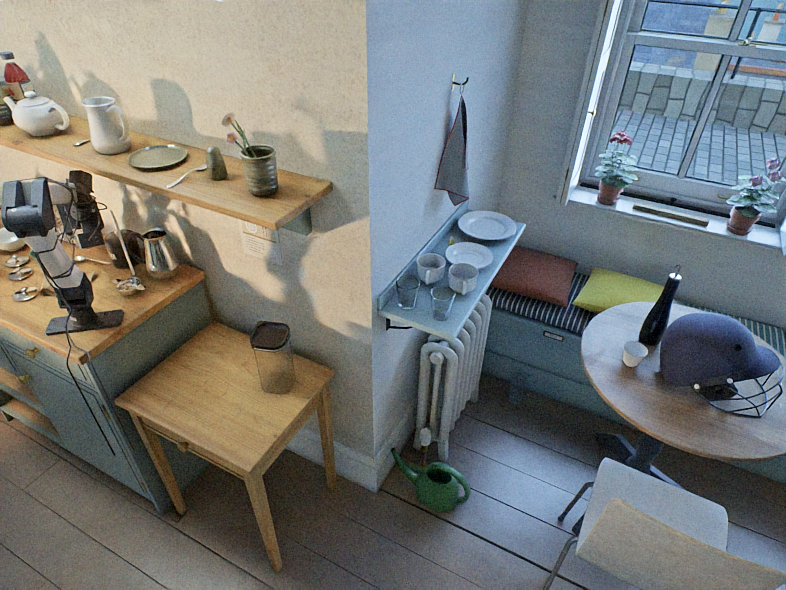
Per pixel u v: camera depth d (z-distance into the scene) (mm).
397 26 1155
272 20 1136
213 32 1227
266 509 1562
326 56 1123
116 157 1401
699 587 1179
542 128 2230
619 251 2370
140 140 1498
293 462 2146
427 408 2117
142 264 1767
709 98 2048
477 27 1590
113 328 1507
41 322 1522
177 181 1282
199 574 1788
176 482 1968
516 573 1809
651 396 1506
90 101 1388
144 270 1739
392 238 1484
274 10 1121
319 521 1946
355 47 1080
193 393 1576
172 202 1665
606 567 1347
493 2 1650
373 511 1981
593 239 2397
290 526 1929
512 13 1854
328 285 1530
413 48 1255
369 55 1087
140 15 1303
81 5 1379
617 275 2240
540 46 2059
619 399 1495
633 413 1455
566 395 2387
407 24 1193
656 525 1096
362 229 1347
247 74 1248
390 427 2019
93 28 1405
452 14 1398
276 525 1931
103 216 1907
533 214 2469
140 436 1725
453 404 2028
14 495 2008
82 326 1485
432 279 1611
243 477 1472
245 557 1836
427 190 1620
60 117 1511
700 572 1134
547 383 2401
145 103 1471
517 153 2342
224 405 1541
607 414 2335
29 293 1611
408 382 2057
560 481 2097
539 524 1952
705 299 2305
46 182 1272
